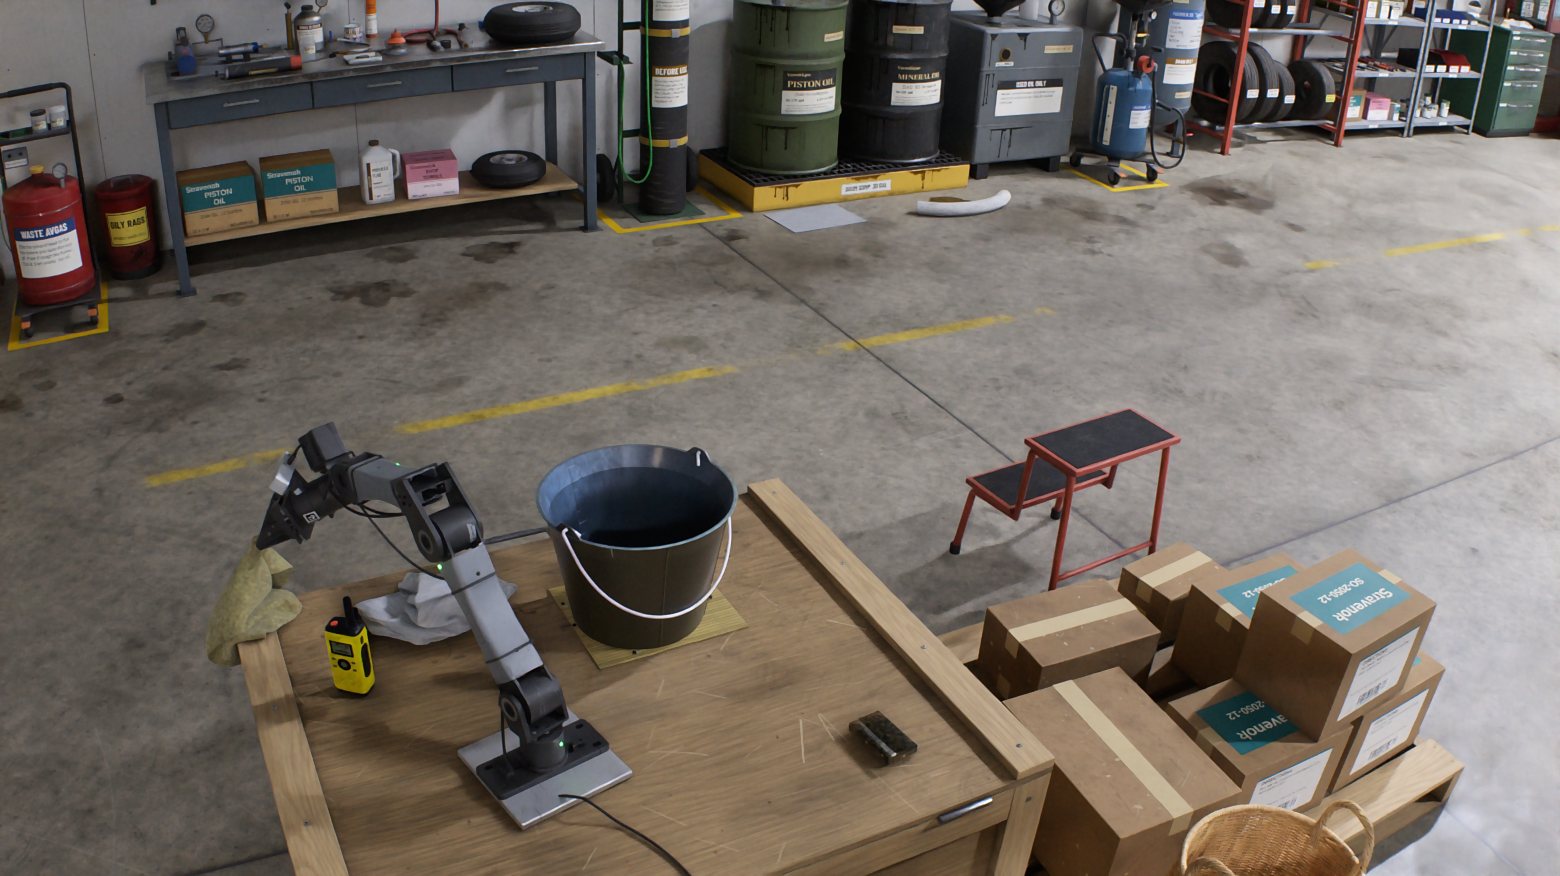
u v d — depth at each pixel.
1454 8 8.947
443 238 5.747
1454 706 3.047
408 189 5.634
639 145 6.486
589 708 1.923
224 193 5.204
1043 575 3.550
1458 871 2.534
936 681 1.982
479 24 5.651
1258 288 5.624
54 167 4.512
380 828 1.677
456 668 1.990
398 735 1.845
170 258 5.493
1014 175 6.951
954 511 3.834
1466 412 4.597
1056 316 5.196
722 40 6.403
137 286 5.198
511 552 2.283
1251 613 2.808
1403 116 8.780
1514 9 9.305
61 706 2.858
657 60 5.677
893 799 1.775
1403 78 9.029
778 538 2.357
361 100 5.070
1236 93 7.471
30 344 4.663
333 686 1.933
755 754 1.849
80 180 4.833
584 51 5.380
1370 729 2.545
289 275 5.321
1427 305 5.594
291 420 4.181
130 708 2.878
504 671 1.717
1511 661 3.212
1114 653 2.805
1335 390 4.705
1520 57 8.719
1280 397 4.624
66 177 4.668
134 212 5.121
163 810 2.595
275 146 5.612
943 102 6.541
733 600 2.183
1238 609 2.821
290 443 4.045
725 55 6.454
